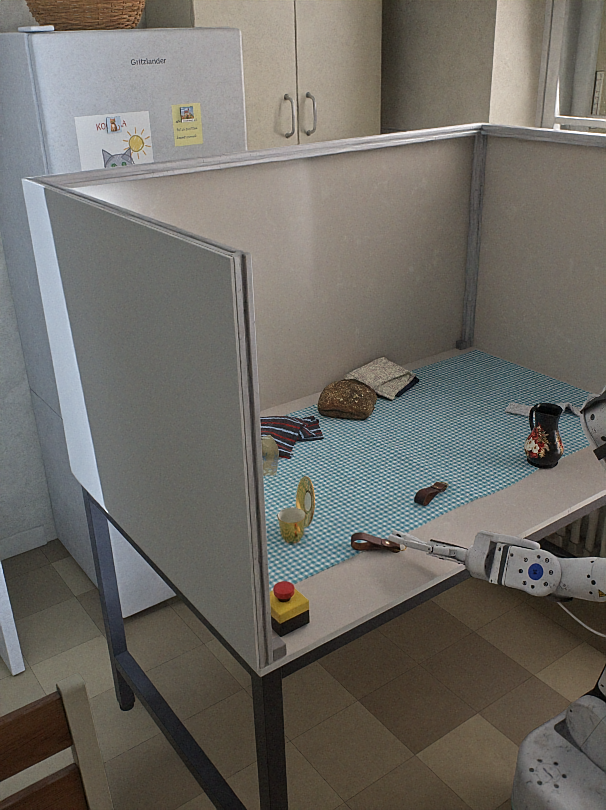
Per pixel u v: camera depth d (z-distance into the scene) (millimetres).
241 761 2222
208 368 1248
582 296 2384
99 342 1631
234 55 2264
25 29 1969
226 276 1122
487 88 2802
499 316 2674
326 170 2233
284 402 2425
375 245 2430
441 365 2656
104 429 1757
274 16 2663
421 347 2701
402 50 3081
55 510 3064
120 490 1780
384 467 2052
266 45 2680
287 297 2300
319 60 2819
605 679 1708
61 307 1774
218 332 1188
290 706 2398
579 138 2225
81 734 1355
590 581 1376
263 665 1421
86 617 2788
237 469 1260
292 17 2702
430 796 2106
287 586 1505
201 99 2249
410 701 2403
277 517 1746
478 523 1817
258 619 1374
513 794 1796
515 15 2742
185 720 2360
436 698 2411
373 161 2319
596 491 1928
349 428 2251
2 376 2877
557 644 2607
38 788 1338
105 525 2132
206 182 2029
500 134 2434
